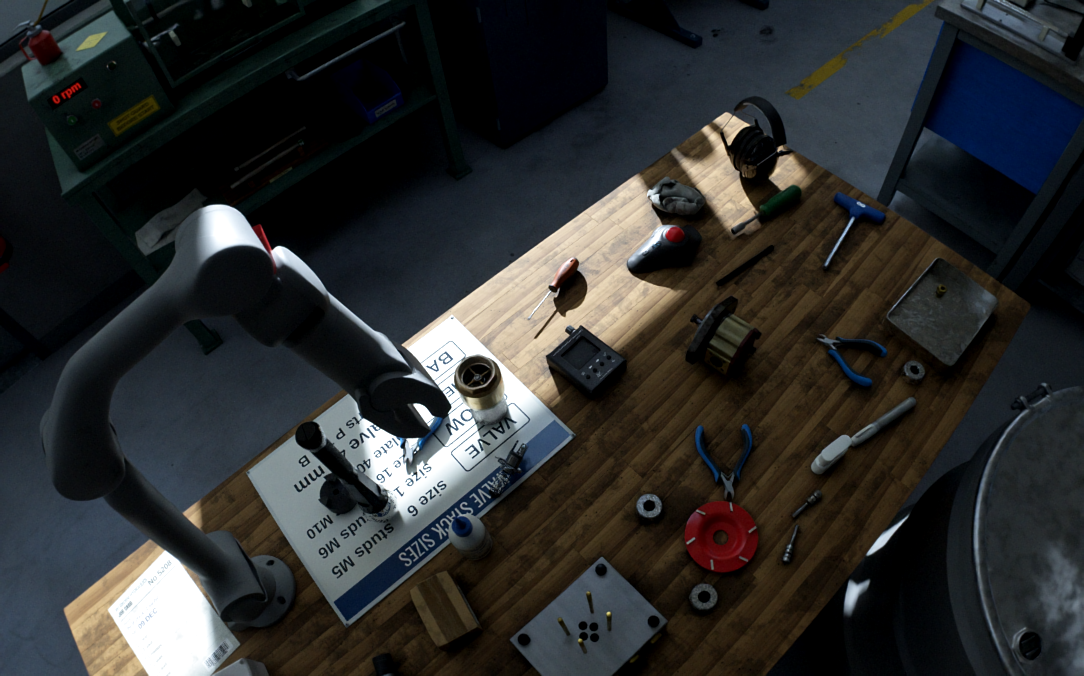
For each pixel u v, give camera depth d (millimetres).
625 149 2560
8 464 1892
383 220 2426
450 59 2443
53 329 2123
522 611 794
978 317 996
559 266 1122
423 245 2333
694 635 760
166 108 1573
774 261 1097
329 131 2118
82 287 2136
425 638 778
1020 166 1758
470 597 808
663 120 2656
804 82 2776
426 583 784
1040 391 903
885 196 2227
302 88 2365
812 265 1086
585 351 991
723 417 935
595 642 725
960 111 1823
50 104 1318
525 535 854
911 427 897
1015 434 865
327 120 2158
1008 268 2092
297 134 2050
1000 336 972
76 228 1991
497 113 2441
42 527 1748
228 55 1606
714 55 2932
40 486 1838
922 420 901
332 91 2266
